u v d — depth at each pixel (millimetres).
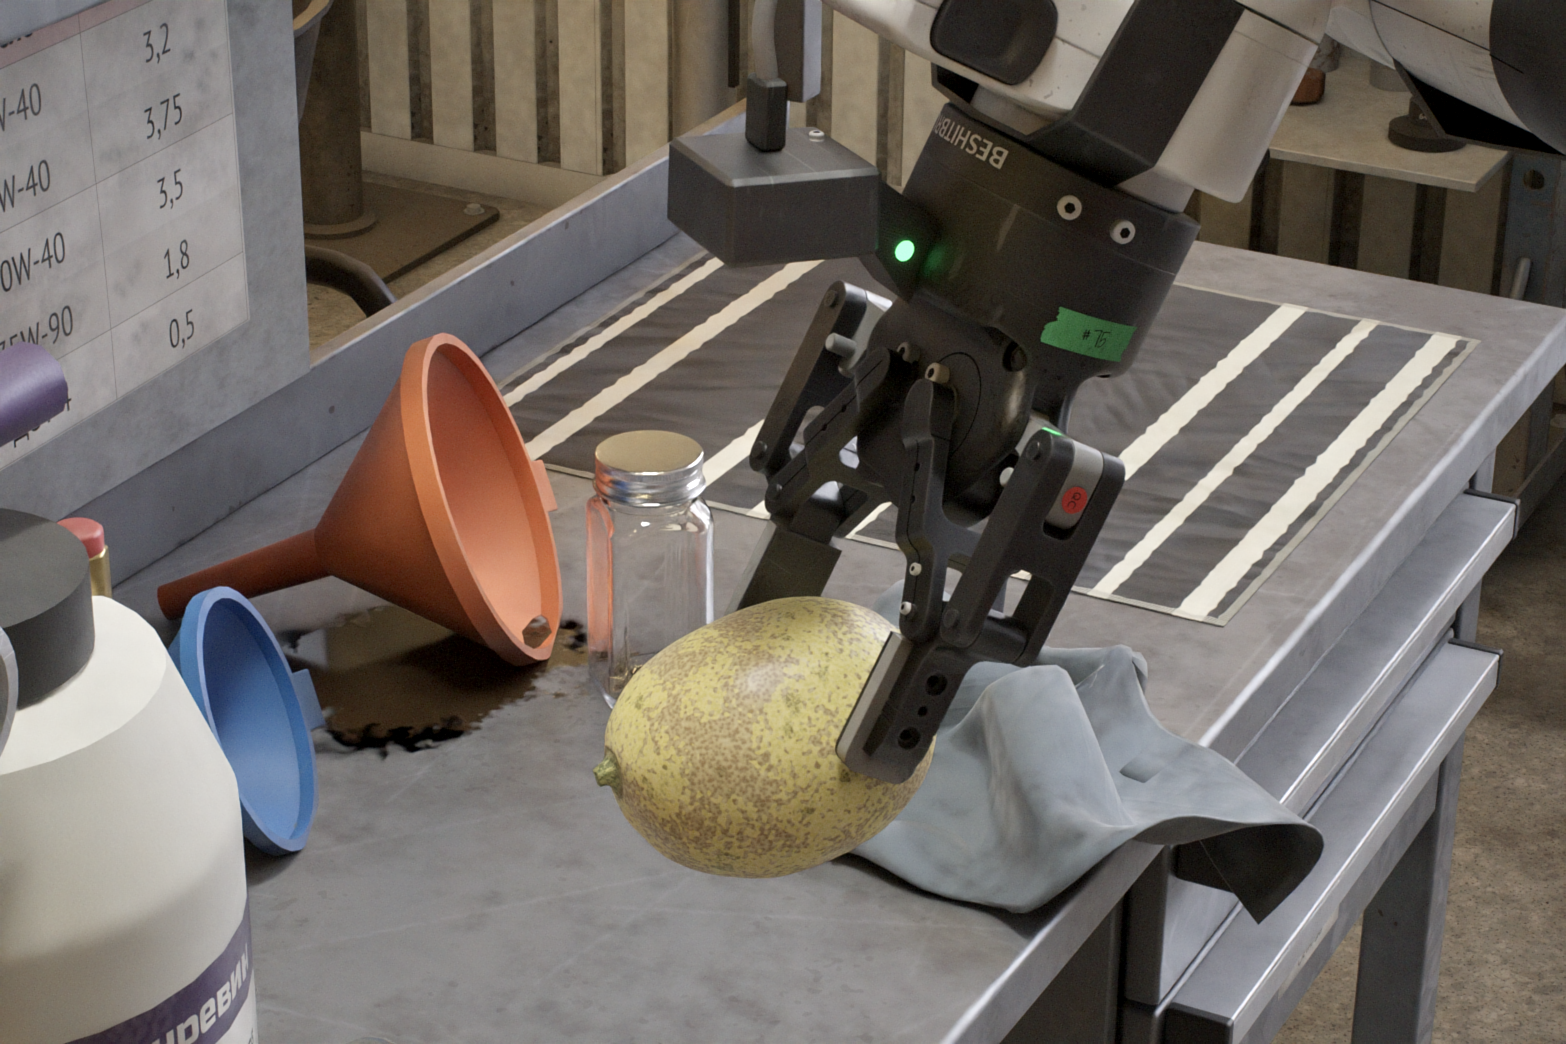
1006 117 886
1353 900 1813
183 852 940
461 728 1415
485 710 1429
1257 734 1591
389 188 4621
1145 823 1279
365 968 1251
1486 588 3579
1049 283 878
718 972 1251
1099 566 1558
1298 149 3554
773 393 1735
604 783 922
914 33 841
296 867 1315
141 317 1493
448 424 1514
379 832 1339
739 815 901
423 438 1403
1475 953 2939
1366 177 4035
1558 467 3816
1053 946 1291
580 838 1337
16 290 1412
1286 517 1607
